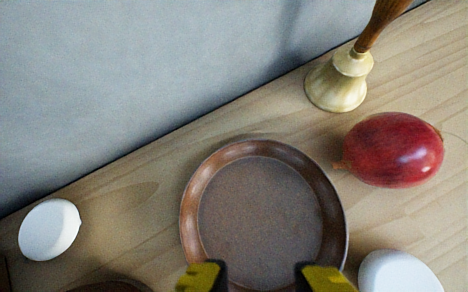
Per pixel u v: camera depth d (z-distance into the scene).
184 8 0.143
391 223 0.210
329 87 0.242
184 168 0.257
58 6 0.110
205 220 0.227
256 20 0.183
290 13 0.196
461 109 0.242
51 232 0.215
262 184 0.233
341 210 0.197
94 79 0.158
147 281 0.218
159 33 0.150
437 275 0.192
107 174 0.266
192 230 0.219
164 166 0.261
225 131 0.267
